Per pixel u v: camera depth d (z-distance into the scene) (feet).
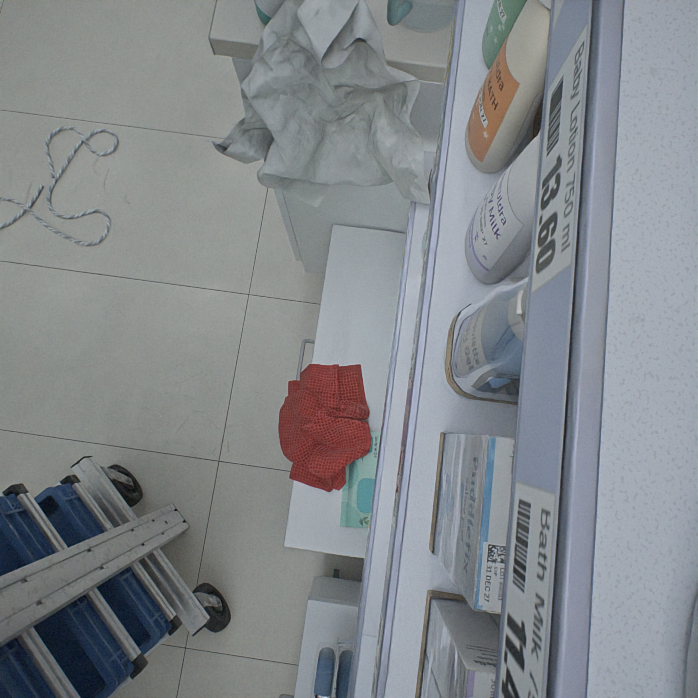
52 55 5.288
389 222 3.463
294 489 3.274
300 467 3.279
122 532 3.418
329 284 3.507
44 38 5.322
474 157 1.309
